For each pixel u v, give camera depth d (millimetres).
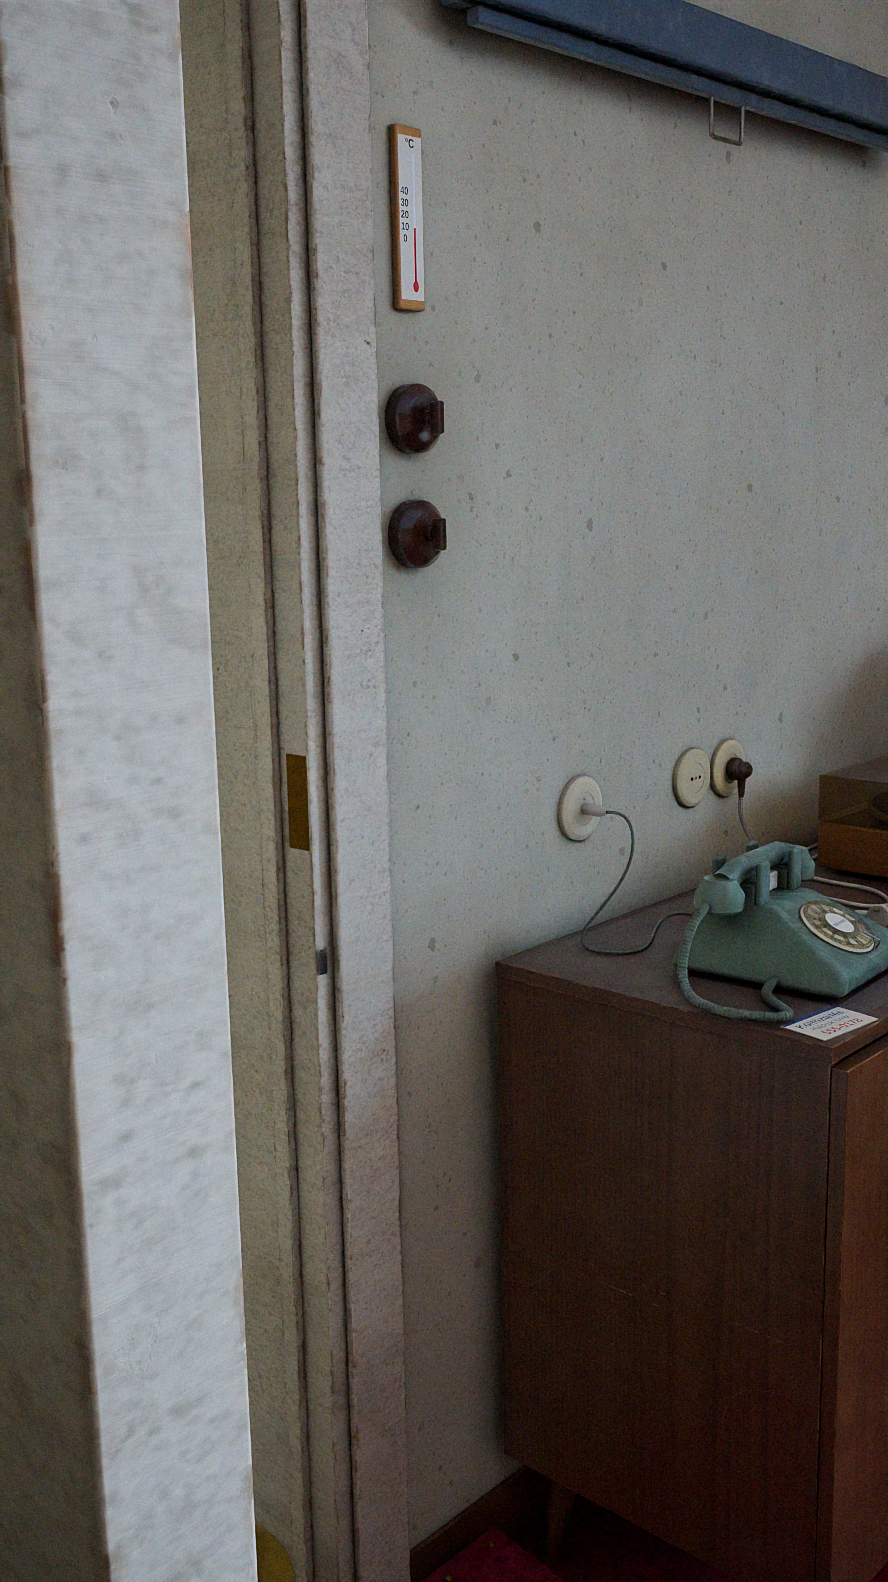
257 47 1452
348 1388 1724
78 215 266
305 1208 1685
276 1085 1667
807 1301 1570
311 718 1560
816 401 2220
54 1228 298
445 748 1715
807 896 1749
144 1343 307
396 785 1663
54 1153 293
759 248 2063
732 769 2129
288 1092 1660
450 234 1624
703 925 1728
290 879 1613
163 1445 314
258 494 1535
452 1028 1782
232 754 1646
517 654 1788
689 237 1942
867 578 2398
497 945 1825
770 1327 1608
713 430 2033
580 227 1781
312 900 1594
